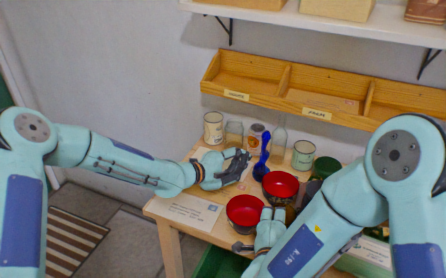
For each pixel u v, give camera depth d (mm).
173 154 1588
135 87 1437
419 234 316
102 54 1407
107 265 1721
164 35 1218
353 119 919
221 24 1000
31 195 469
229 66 1160
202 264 1348
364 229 959
